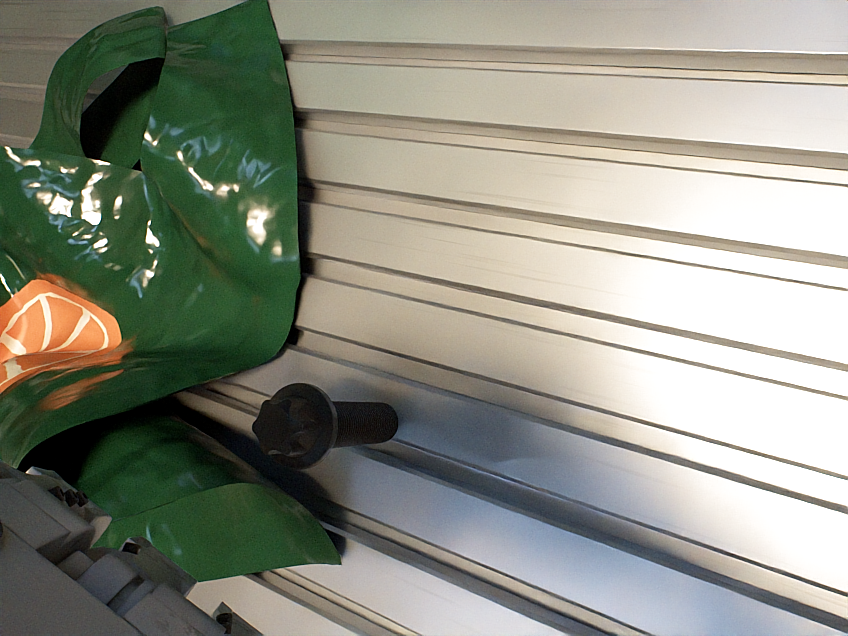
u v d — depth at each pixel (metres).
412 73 0.260
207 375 0.238
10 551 0.056
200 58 0.283
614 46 0.226
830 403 0.184
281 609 0.249
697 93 0.212
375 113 0.265
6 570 0.053
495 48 0.247
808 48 0.200
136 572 0.073
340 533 0.244
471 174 0.242
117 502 0.208
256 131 0.259
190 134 0.251
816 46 0.199
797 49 0.201
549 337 0.221
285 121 0.267
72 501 0.097
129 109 0.328
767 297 0.194
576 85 0.230
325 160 0.272
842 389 0.193
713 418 0.196
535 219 0.236
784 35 0.203
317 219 0.269
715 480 0.193
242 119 0.260
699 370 0.199
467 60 0.264
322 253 0.266
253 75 0.280
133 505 0.207
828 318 0.187
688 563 0.201
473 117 0.245
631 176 0.217
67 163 0.279
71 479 0.226
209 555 0.262
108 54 0.296
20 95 0.391
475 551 0.221
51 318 0.327
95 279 0.297
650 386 0.205
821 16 0.199
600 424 0.221
